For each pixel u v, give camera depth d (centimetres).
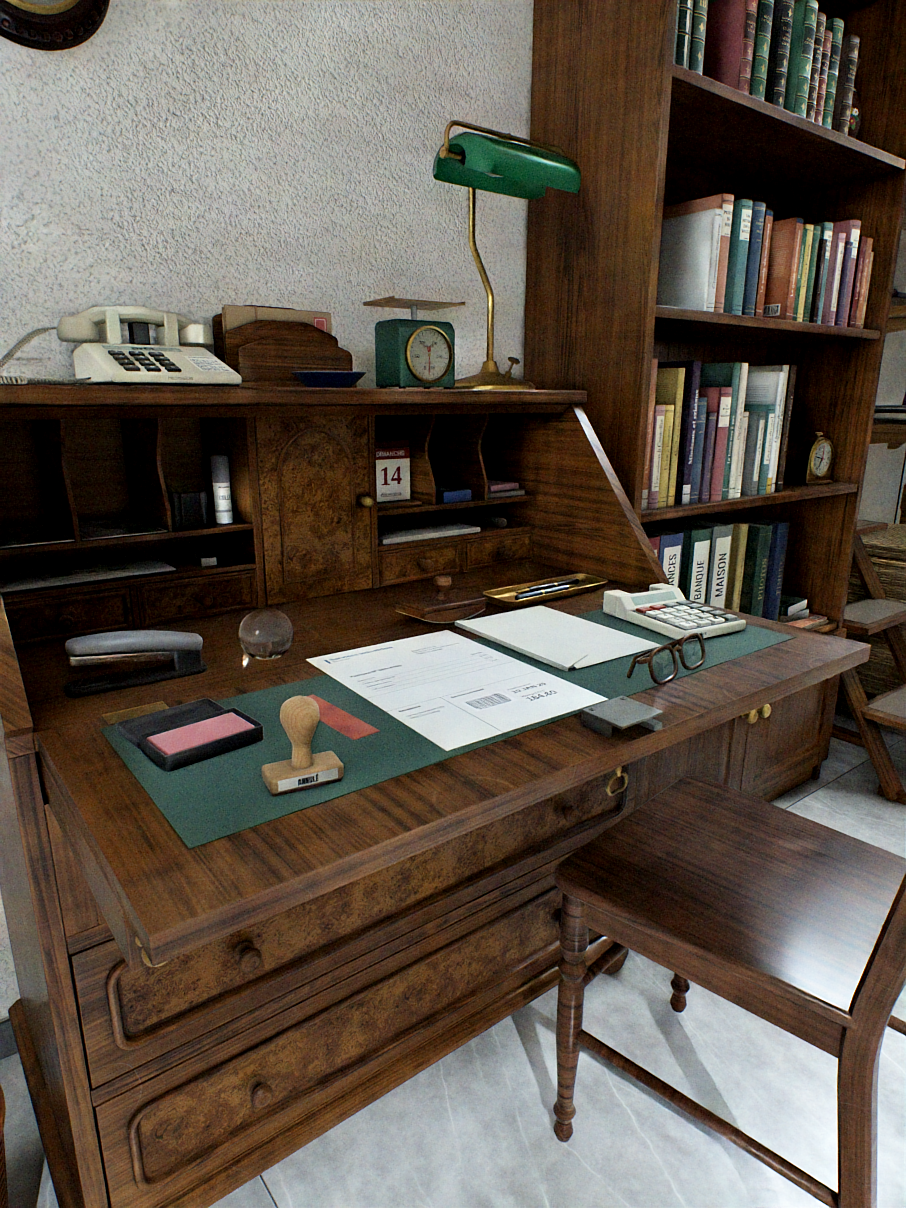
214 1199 95.3
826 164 173.0
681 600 112.1
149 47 108.5
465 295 150.3
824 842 108.6
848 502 199.4
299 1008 99.5
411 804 59.8
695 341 190.3
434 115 137.8
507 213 152.2
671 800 119.8
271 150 121.8
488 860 116.5
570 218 144.2
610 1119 116.5
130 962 51.9
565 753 68.5
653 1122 116.0
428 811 58.8
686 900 96.0
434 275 145.1
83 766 65.6
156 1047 87.7
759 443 169.5
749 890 98.0
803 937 89.5
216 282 121.1
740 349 202.3
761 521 183.9
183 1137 93.2
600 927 99.7
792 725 199.0
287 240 126.5
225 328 113.4
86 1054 83.2
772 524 181.7
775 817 115.1
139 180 111.4
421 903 108.8
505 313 157.3
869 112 180.7
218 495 110.4
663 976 145.3
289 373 114.8
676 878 100.4
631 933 96.4
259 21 116.5
